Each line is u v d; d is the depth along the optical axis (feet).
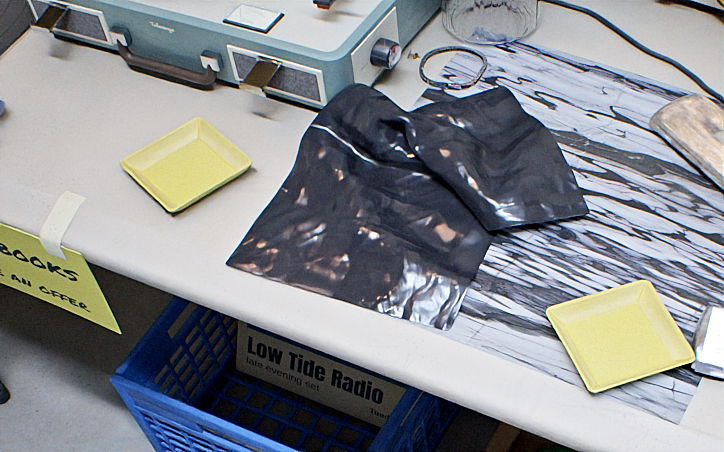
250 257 2.885
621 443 2.664
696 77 3.181
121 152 3.095
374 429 5.379
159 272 2.934
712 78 3.205
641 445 2.655
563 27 3.316
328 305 2.834
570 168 2.914
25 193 3.043
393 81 3.207
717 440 2.625
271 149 3.084
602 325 2.759
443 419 5.309
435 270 2.801
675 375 2.709
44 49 3.330
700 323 2.698
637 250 2.891
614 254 2.885
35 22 3.107
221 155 3.050
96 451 5.342
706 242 2.903
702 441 2.629
